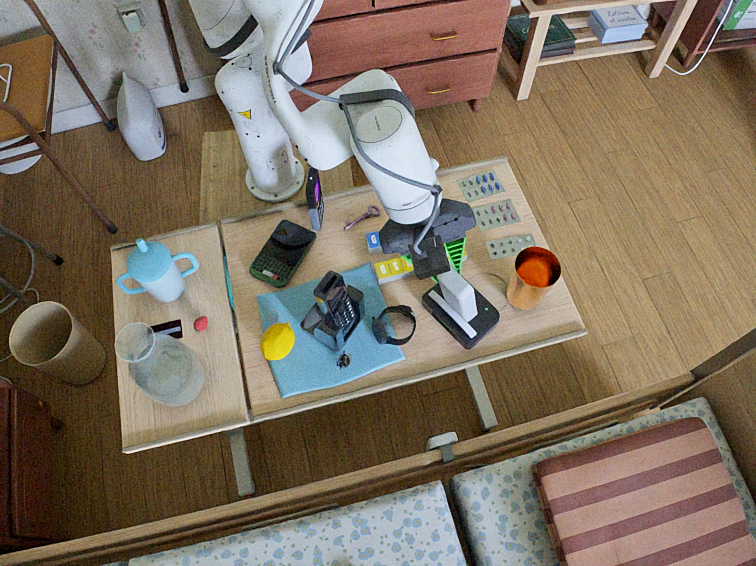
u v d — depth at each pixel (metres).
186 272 0.976
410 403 1.663
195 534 1.224
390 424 1.634
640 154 2.098
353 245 1.032
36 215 1.989
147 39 1.944
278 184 1.108
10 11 1.679
